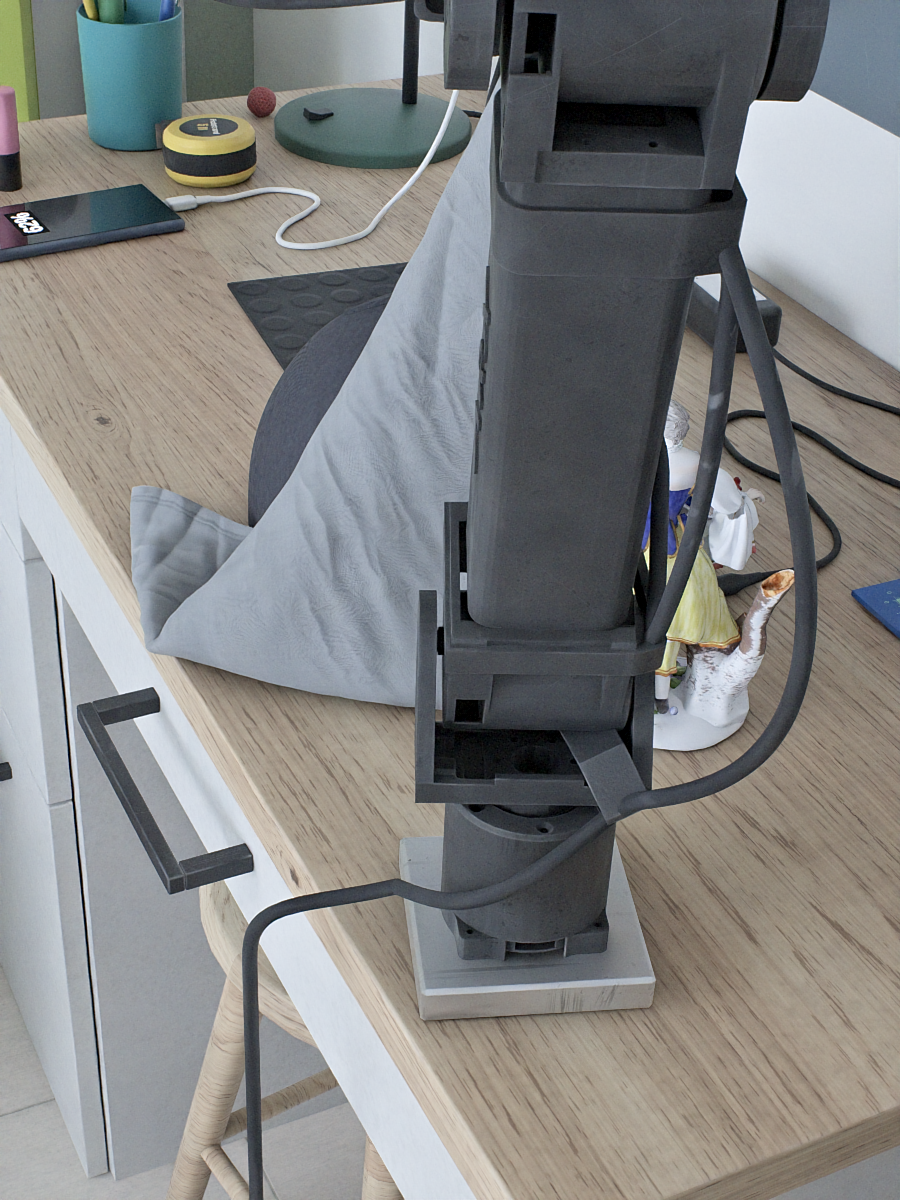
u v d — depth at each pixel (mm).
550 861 619
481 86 433
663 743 786
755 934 696
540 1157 604
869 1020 661
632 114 452
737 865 728
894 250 1089
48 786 1273
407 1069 653
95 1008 1402
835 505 967
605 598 583
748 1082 635
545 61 440
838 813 758
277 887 799
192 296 1150
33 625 1199
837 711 816
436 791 627
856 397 1066
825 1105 628
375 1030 677
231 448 991
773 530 943
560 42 414
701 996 668
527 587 578
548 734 658
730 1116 622
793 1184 624
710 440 518
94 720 898
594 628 595
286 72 1900
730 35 413
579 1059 641
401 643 789
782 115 1159
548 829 631
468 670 600
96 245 1210
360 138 1353
